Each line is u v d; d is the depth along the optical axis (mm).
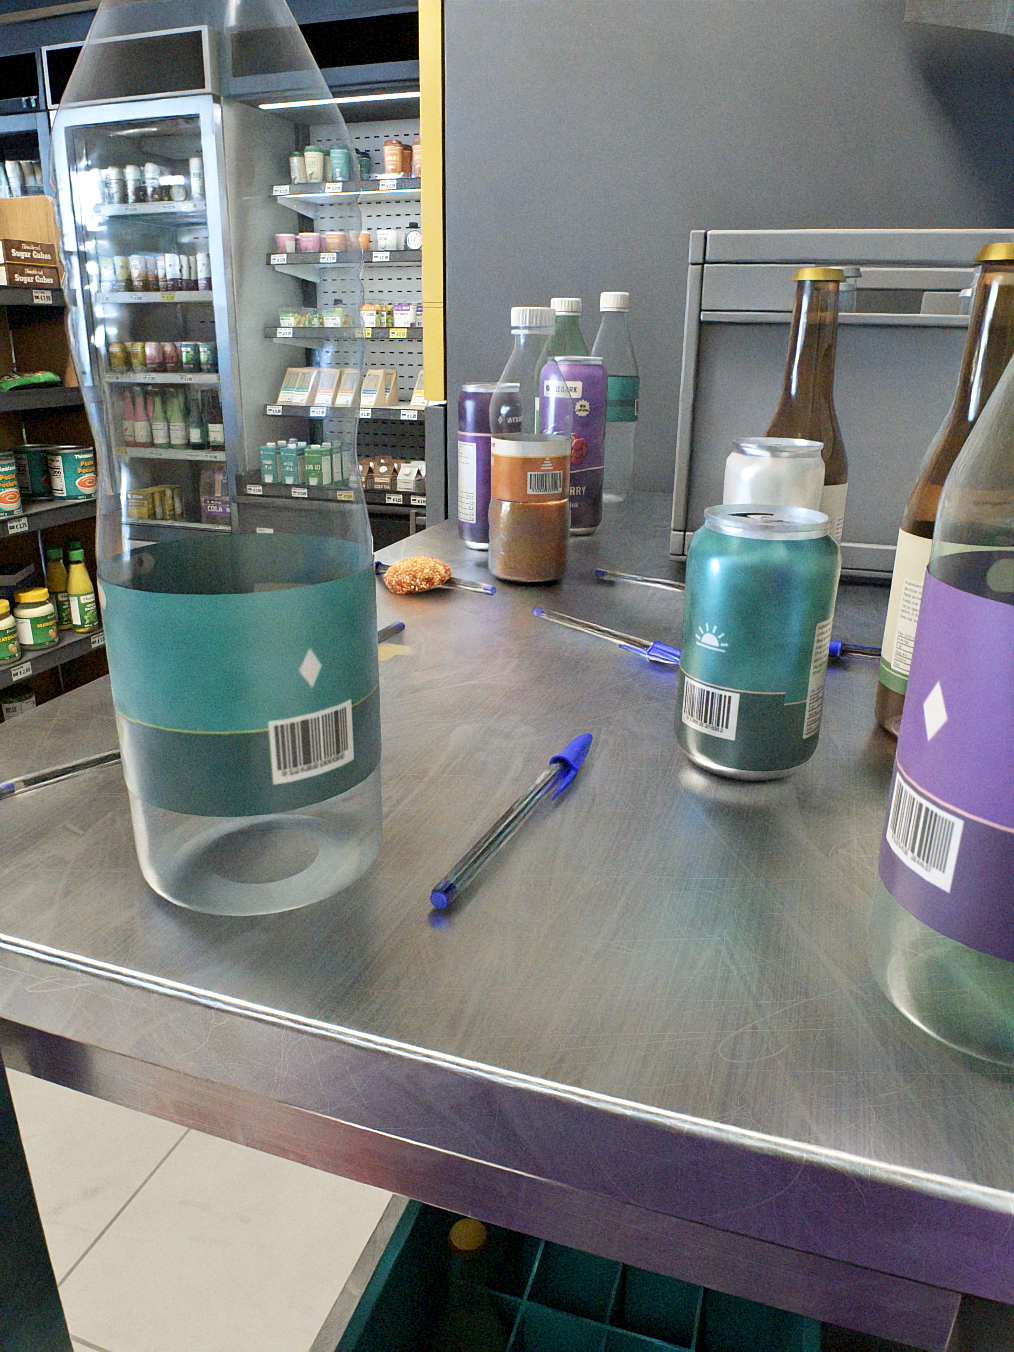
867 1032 266
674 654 558
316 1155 383
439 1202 368
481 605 686
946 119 1001
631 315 1173
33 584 2221
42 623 2062
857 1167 223
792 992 283
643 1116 239
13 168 3412
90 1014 297
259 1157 1256
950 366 688
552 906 325
